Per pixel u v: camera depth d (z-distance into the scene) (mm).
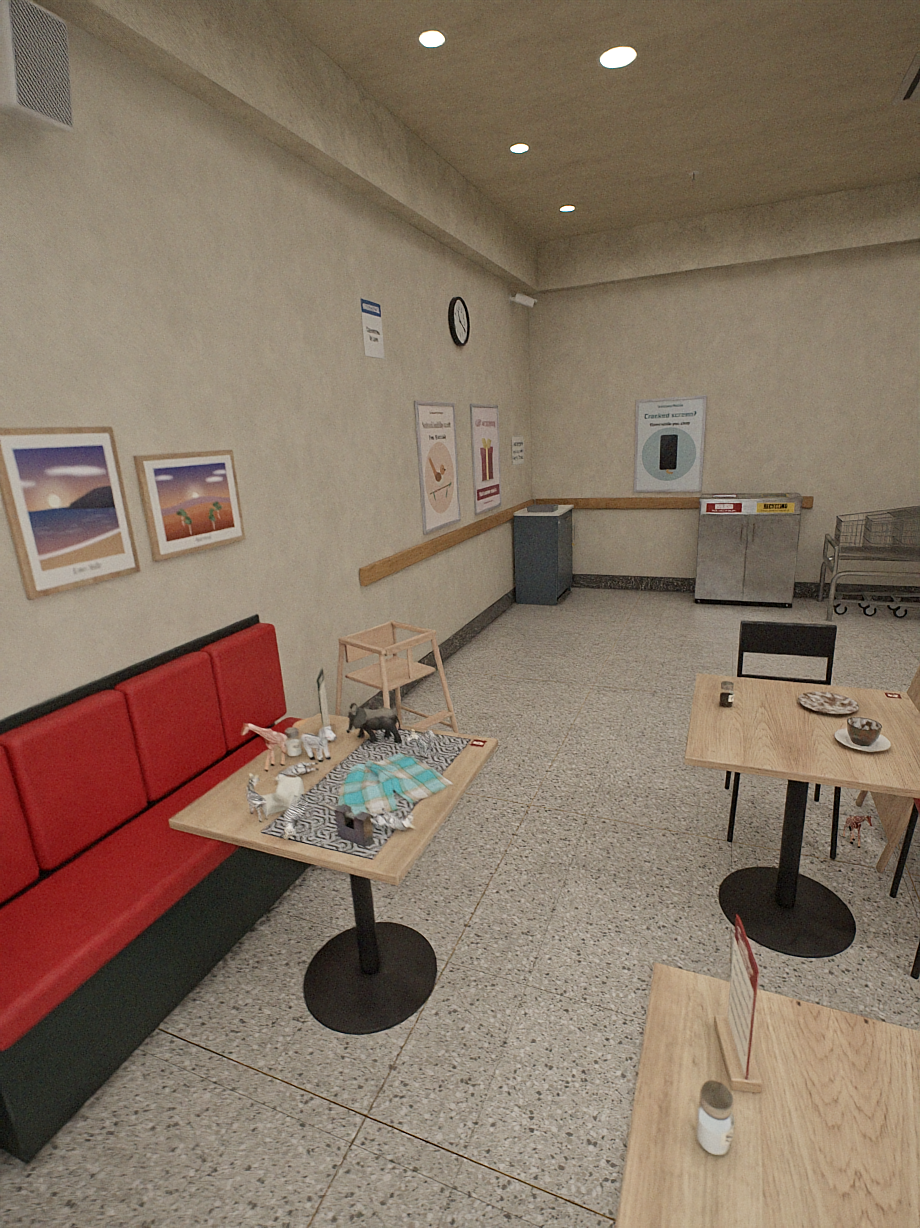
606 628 5478
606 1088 1685
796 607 5789
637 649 4932
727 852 2575
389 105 3374
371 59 2954
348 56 2922
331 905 2398
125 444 2220
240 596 2796
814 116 3755
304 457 3155
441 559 4757
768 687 2329
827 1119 896
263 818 1683
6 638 1890
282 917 2350
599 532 6683
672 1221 791
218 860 2070
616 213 5301
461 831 2801
